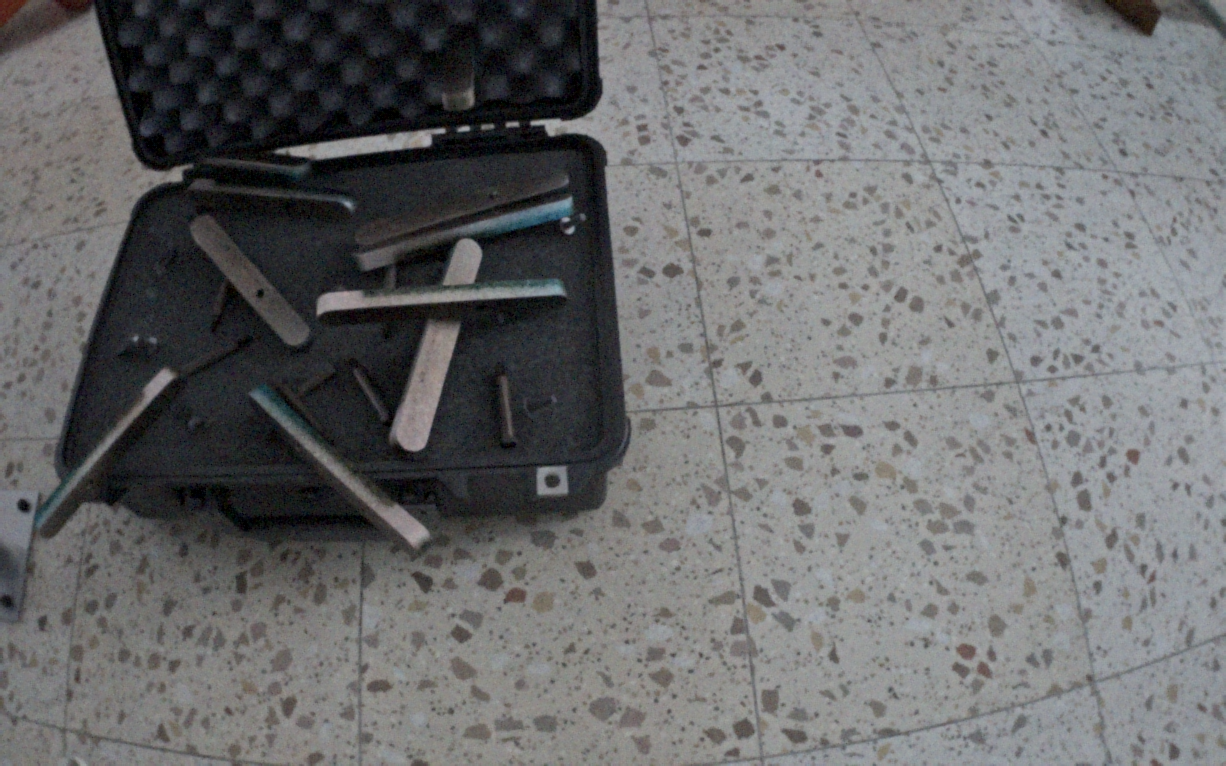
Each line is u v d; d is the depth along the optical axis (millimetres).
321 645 560
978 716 522
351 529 538
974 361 697
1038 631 556
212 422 530
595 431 527
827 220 790
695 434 661
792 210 797
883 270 755
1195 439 645
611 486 636
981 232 786
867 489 631
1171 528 596
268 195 619
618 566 600
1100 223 801
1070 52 1000
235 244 623
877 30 990
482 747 522
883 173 830
